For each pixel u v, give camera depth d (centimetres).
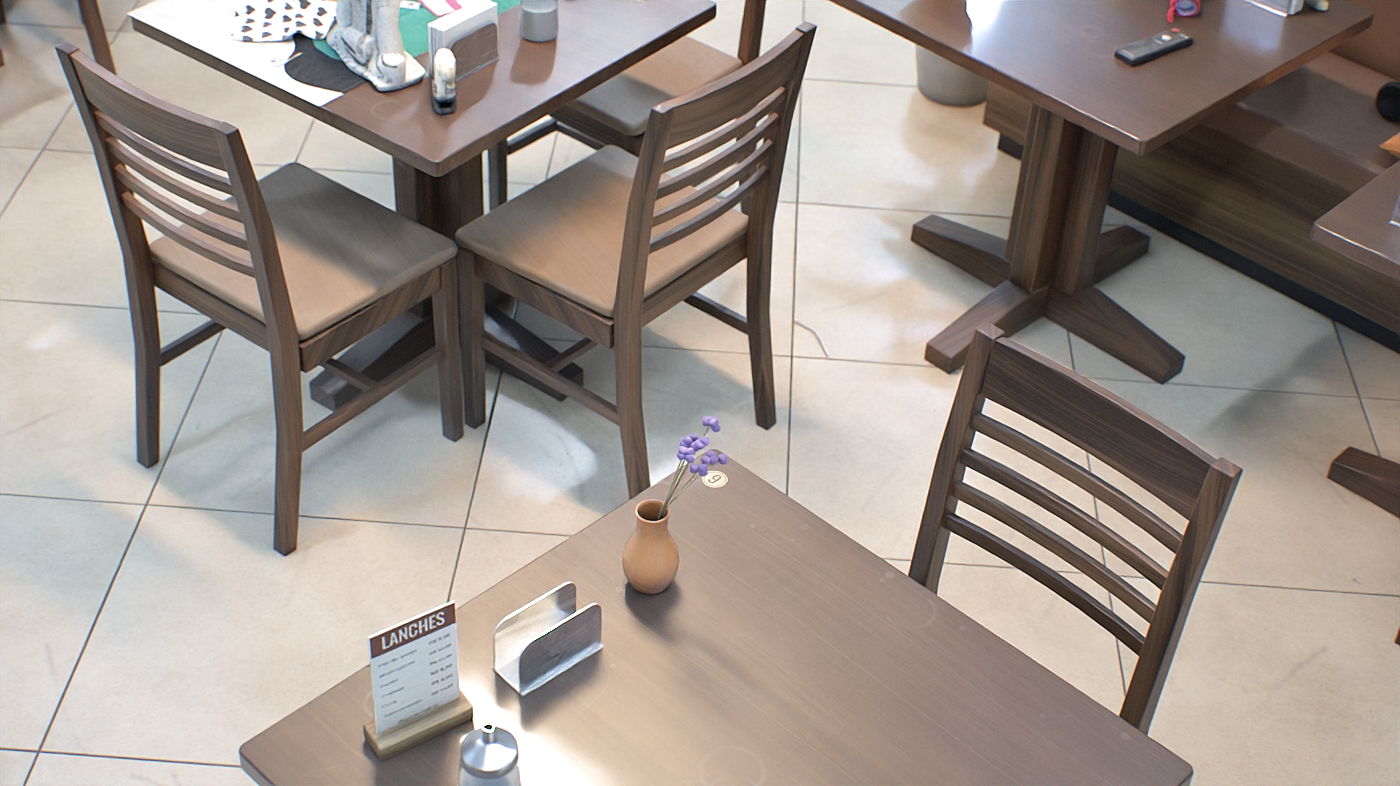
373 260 338.9
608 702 220.5
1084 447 251.9
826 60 501.2
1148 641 250.4
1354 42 417.5
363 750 213.1
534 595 233.7
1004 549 266.9
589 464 367.7
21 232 420.4
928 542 273.9
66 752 305.6
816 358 398.5
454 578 341.5
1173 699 326.5
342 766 211.1
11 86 470.1
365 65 331.6
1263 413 390.8
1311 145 391.9
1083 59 350.9
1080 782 214.5
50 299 401.4
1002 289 406.4
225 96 471.3
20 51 484.1
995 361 256.7
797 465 370.5
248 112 465.8
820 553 242.2
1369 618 344.5
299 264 336.8
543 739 215.6
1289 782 313.1
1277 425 387.8
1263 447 382.0
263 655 324.2
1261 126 398.6
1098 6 368.4
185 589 335.7
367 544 347.0
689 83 395.1
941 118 480.0
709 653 227.4
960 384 261.1
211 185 301.3
